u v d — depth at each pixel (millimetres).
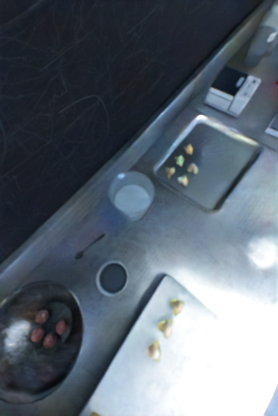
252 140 595
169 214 528
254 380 384
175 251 490
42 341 421
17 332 412
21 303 418
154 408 369
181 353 399
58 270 475
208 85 711
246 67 741
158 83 458
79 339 395
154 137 593
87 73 280
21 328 418
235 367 392
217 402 373
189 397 375
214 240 501
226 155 599
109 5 249
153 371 389
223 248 494
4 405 386
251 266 477
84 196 450
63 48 233
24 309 424
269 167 582
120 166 514
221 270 474
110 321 434
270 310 444
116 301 449
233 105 624
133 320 435
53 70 239
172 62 455
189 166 566
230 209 533
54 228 430
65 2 208
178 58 467
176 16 370
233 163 588
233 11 566
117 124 416
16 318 415
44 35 210
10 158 261
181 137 615
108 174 483
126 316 438
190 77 582
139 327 415
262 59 756
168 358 396
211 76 697
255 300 451
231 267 477
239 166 584
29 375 376
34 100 241
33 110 247
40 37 208
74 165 378
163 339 407
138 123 492
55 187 373
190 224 517
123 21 280
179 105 606
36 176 316
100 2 238
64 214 427
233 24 625
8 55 195
